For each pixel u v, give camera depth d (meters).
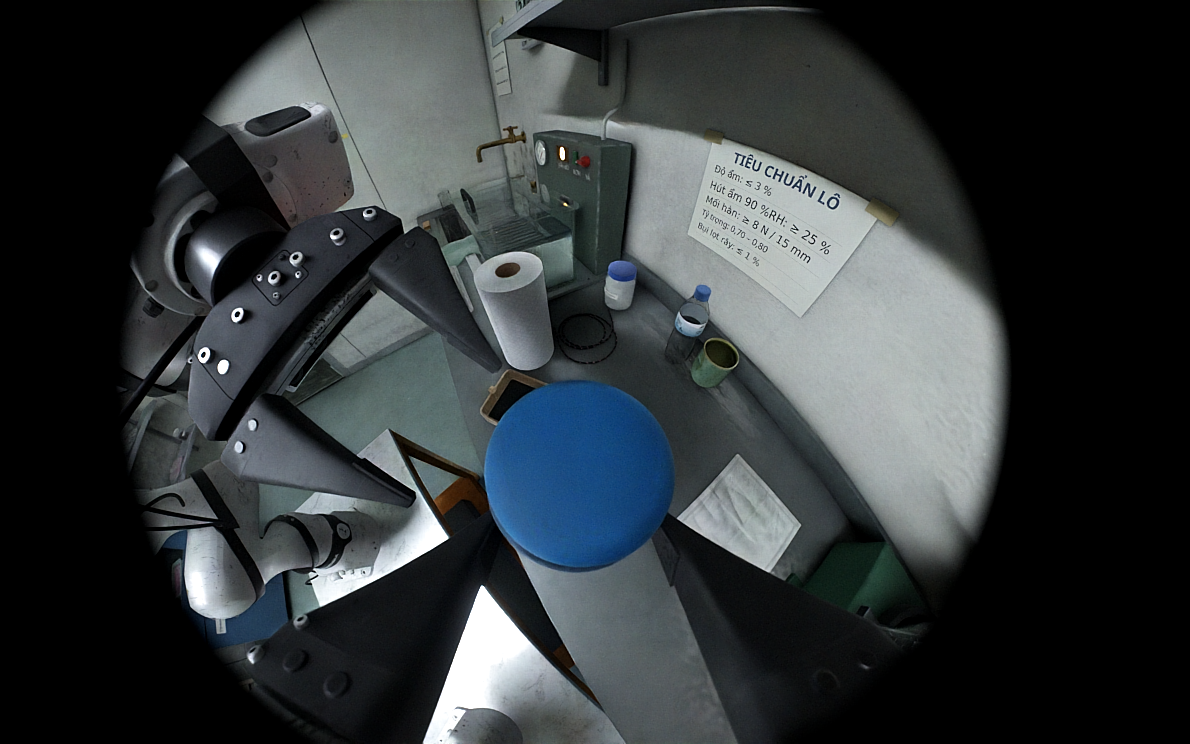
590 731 0.248
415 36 0.521
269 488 1.196
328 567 0.337
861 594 0.171
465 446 1.369
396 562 0.442
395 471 0.562
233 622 0.441
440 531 0.485
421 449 0.772
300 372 0.112
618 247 0.670
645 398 0.511
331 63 0.445
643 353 0.573
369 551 0.429
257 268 0.061
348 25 0.362
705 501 0.389
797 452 0.413
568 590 0.333
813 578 0.267
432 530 0.486
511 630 0.373
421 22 0.483
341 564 0.359
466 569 0.054
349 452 0.083
